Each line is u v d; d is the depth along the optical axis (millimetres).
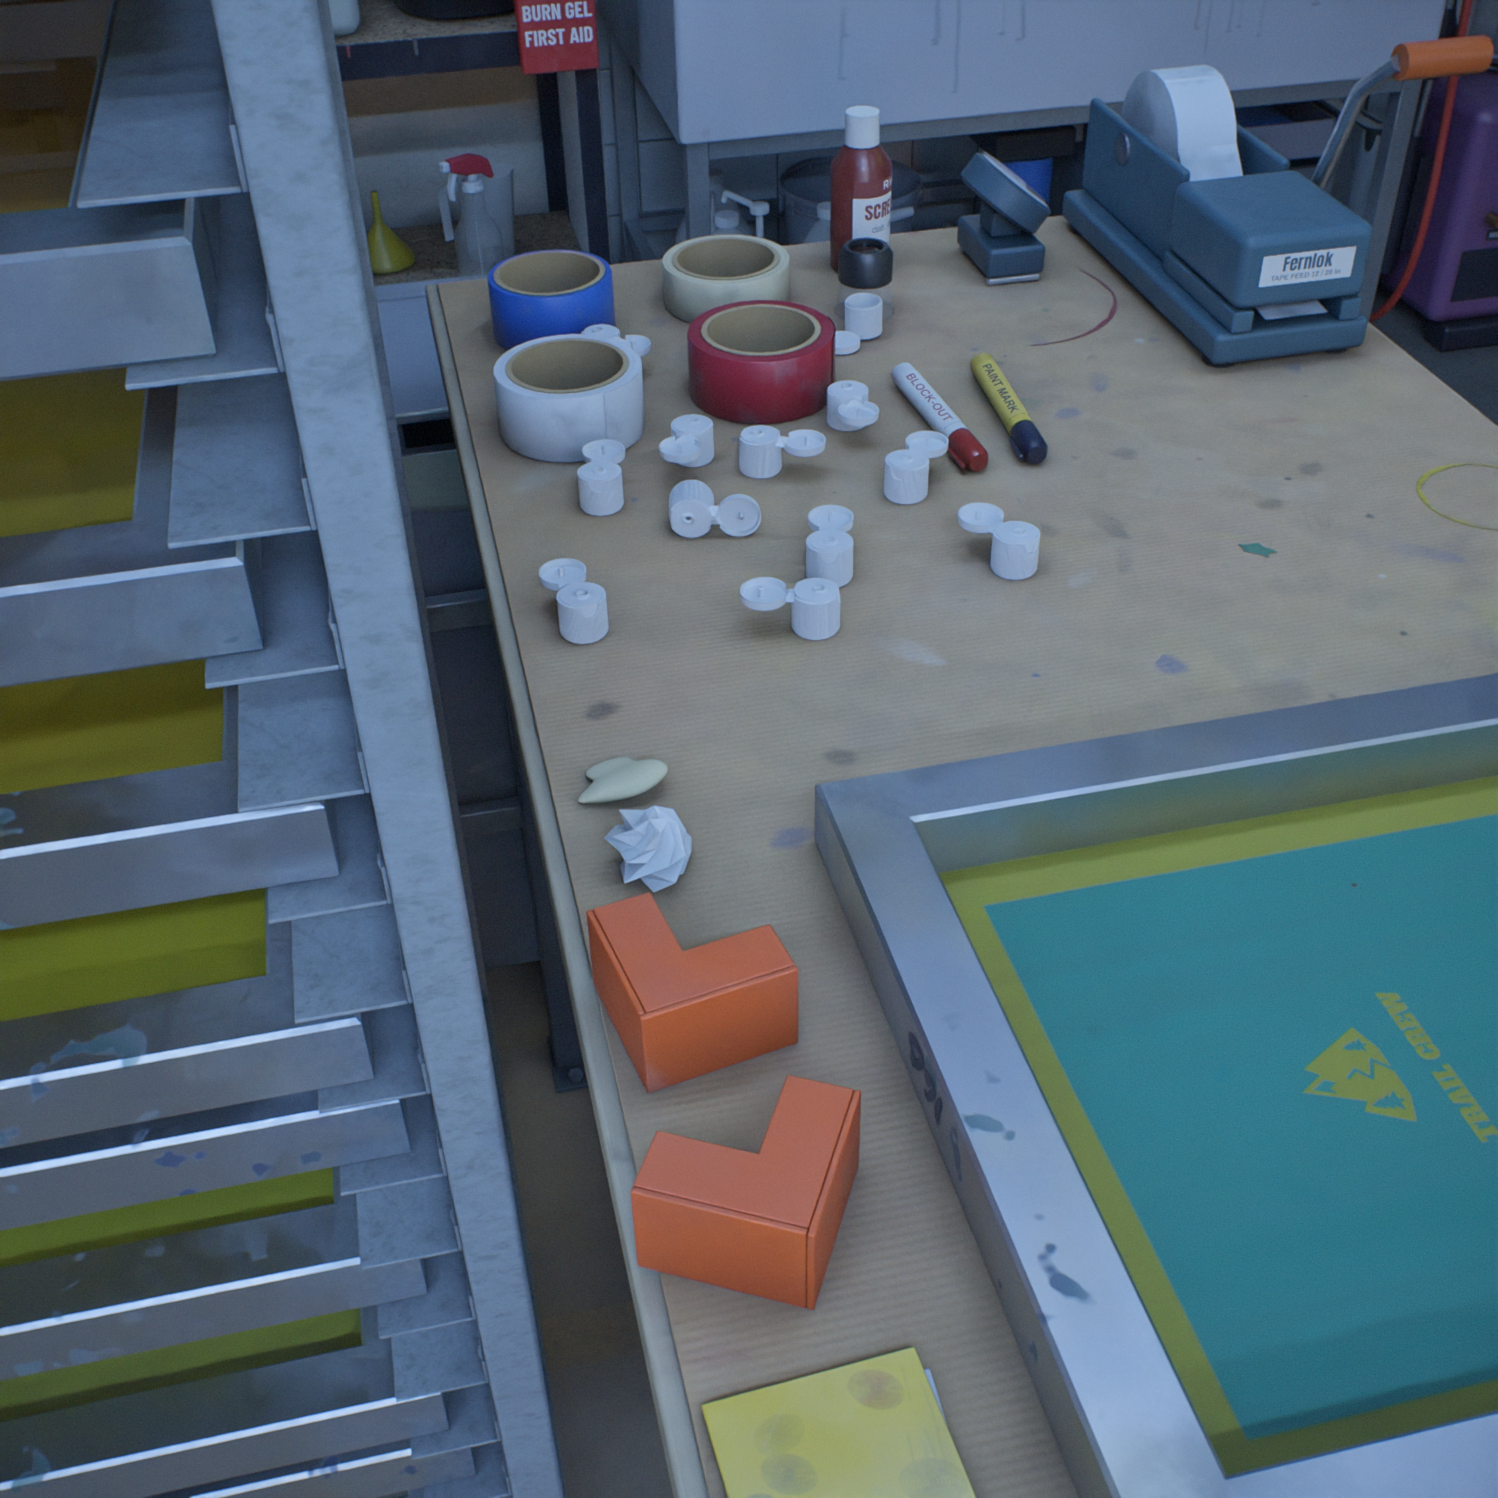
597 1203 1764
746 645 975
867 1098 713
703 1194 621
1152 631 979
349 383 519
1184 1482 540
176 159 499
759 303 1231
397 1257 787
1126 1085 715
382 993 690
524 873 1869
